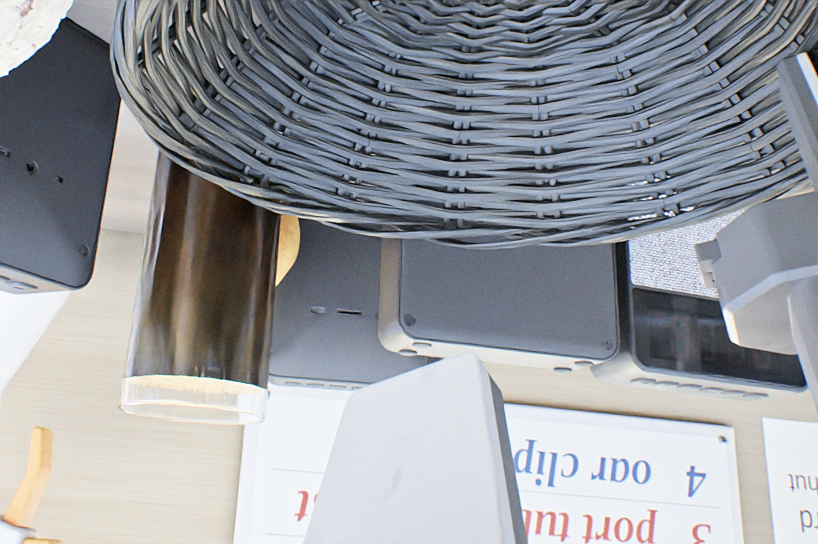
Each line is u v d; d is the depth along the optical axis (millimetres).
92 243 374
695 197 356
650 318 449
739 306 254
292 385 553
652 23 343
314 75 360
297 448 628
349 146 386
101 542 592
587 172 379
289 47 347
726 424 706
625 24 348
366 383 535
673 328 451
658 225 366
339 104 373
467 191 435
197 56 313
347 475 113
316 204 384
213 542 605
